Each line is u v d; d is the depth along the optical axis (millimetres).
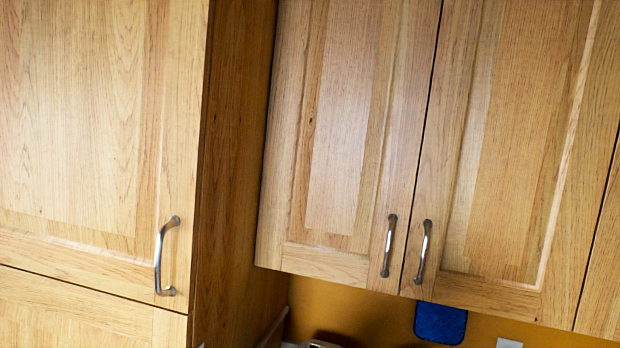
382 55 772
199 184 618
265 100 831
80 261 689
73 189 675
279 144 847
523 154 722
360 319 1194
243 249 833
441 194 769
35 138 685
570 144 699
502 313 764
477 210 755
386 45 769
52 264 708
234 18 645
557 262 726
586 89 681
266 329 1081
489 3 713
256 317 982
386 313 1170
